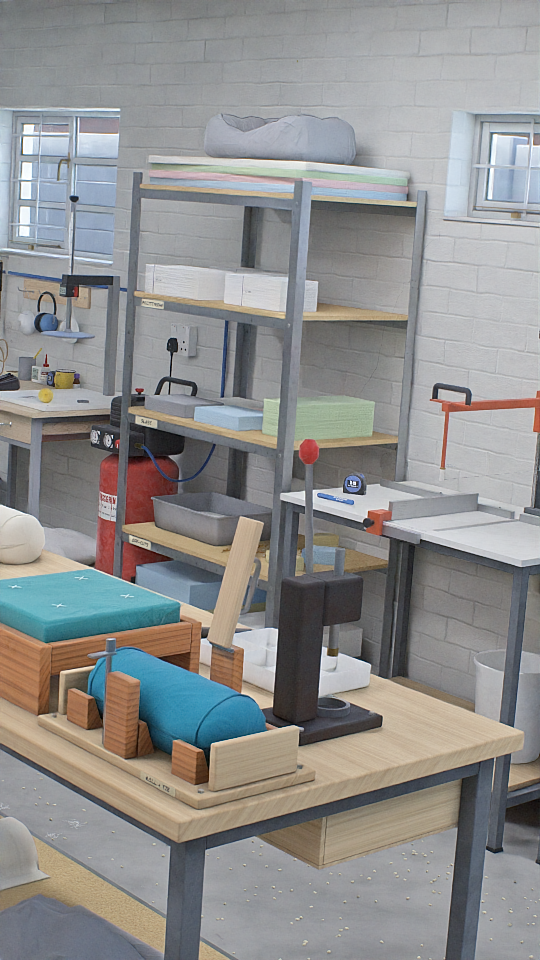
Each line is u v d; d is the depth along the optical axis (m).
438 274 5.335
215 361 6.261
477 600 5.301
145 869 4.239
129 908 3.604
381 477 5.605
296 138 5.194
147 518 6.139
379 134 5.498
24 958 3.220
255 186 5.174
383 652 5.588
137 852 4.344
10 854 3.730
